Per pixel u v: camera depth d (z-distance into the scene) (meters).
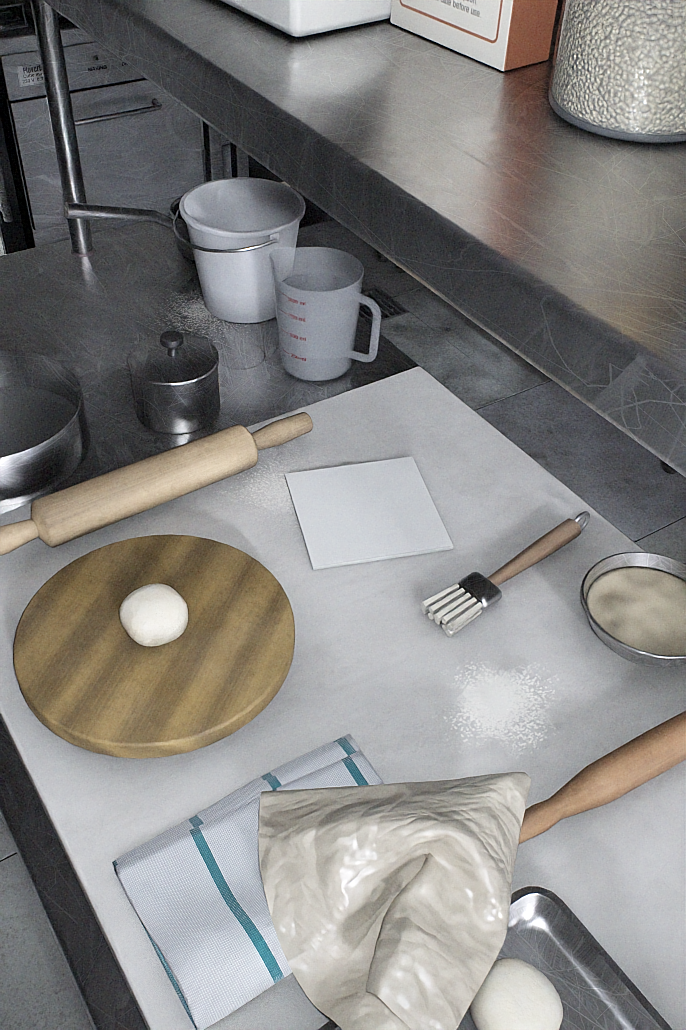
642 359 0.344
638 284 0.378
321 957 0.705
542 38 0.547
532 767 0.851
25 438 1.186
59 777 0.830
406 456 1.156
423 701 0.898
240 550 0.980
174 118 2.627
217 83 0.534
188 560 0.967
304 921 0.711
